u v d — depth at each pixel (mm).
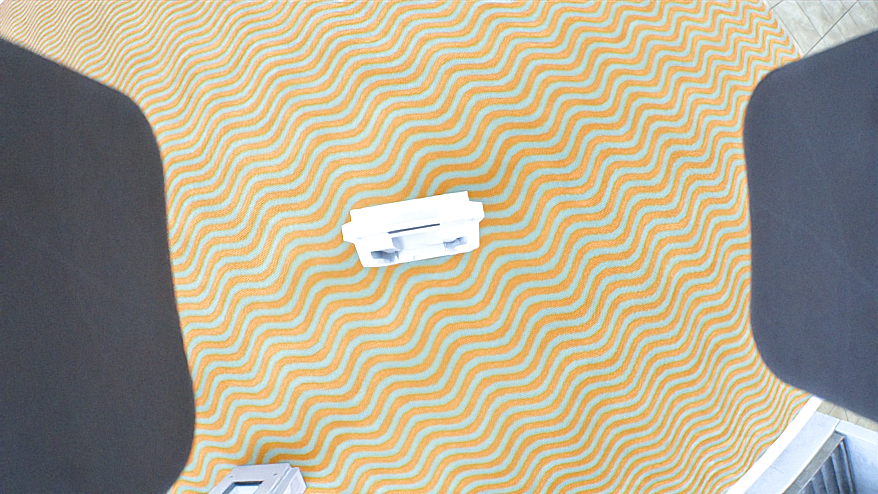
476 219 226
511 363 334
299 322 333
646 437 331
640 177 344
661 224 342
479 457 329
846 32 1332
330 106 344
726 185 345
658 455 330
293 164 340
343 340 333
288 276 335
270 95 344
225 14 348
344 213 339
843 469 636
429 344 334
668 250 341
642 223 342
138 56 345
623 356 335
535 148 344
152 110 342
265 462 326
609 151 345
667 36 353
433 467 328
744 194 345
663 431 332
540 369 334
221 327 332
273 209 338
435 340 334
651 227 342
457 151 343
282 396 330
